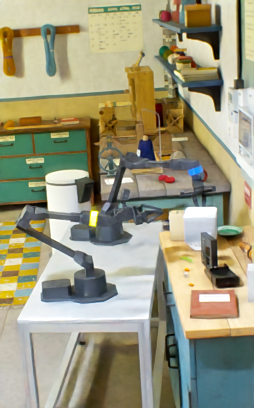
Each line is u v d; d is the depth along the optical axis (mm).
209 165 4287
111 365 3665
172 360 3192
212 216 2913
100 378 3547
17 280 4864
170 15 4908
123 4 6420
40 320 2658
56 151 6351
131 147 4669
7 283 4824
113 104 5423
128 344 3873
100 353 3797
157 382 3197
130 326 2622
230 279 2592
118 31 6484
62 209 5062
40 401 3381
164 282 3305
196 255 2954
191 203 3911
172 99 5545
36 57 6551
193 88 3989
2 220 6278
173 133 5335
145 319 2604
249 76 3088
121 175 3347
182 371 2686
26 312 2725
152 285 2893
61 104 6672
